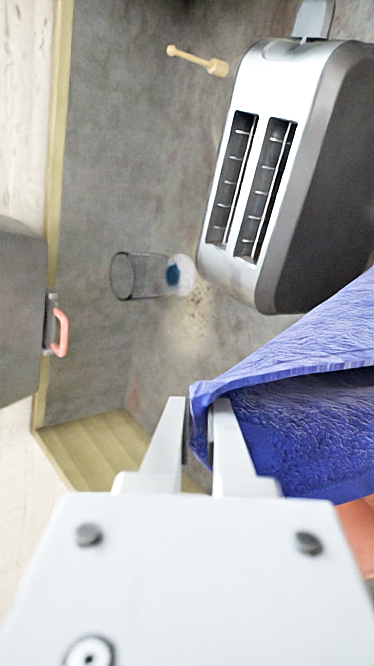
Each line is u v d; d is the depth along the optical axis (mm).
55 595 79
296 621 75
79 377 976
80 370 969
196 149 797
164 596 79
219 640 72
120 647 70
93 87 736
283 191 446
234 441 147
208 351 833
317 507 101
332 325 246
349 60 398
